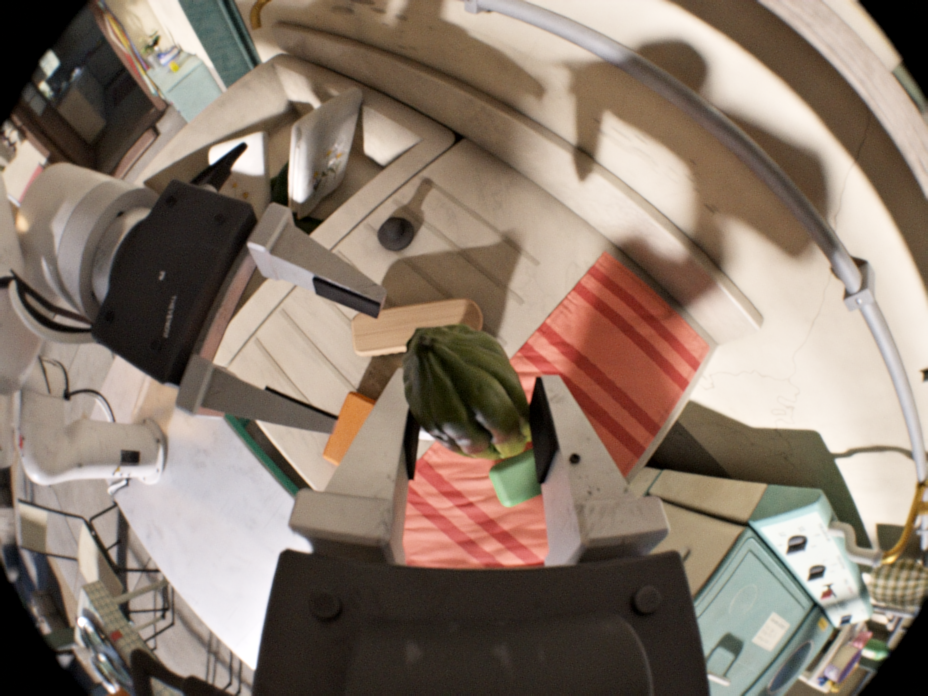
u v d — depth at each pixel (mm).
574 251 495
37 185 64
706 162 292
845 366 283
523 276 486
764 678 342
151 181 568
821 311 281
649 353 465
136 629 728
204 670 931
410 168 523
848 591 297
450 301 437
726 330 431
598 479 86
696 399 682
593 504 75
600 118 354
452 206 508
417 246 494
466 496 425
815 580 343
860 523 356
